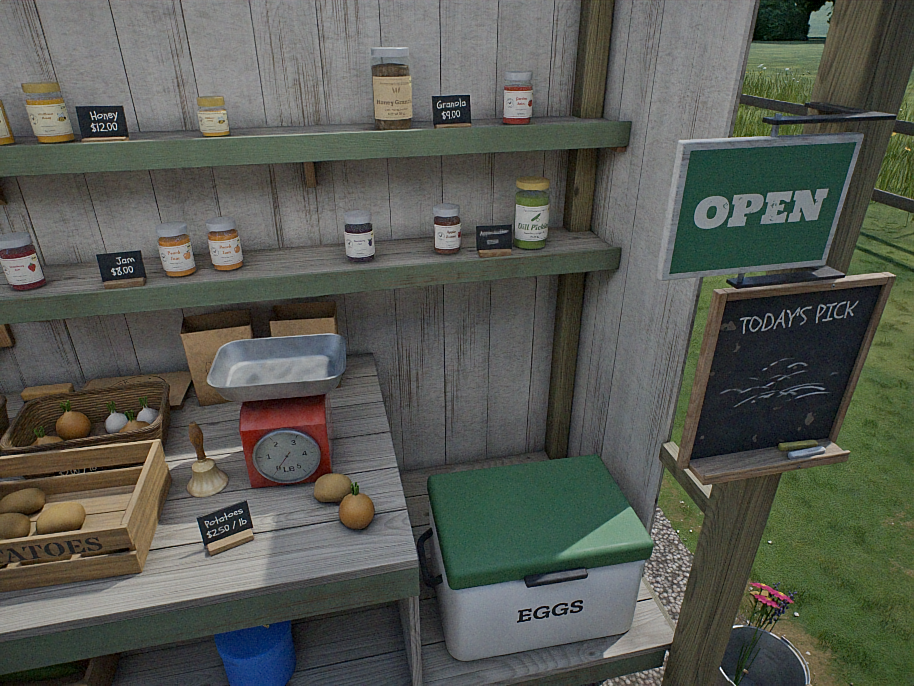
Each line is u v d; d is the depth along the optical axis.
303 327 1.519
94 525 1.173
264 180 1.509
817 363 1.002
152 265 1.480
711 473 1.000
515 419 2.035
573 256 1.524
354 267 1.463
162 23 1.314
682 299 1.305
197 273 1.433
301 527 1.180
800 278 0.837
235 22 1.343
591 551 1.334
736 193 0.756
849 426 2.913
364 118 1.494
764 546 2.257
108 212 1.463
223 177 1.484
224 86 1.395
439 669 1.410
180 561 1.107
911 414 2.999
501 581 1.316
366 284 1.437
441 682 1.382
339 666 1.417
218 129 1.307
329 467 1.279
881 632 1.942
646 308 1.459
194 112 1.406
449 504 1.460
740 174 0.745
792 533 2.313
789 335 0.960
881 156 0.858
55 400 1.427
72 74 1.320
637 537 1.365
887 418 2.970
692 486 1.334
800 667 1.630
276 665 1.331
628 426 1.618
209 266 1.473
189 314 1.624
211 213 1.517
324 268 1.458
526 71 1.433
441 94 1.506
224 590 1.051
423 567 1.453
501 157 1.615
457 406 1.956
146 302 1.342
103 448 1.225
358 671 1.406
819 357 0.997
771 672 1.726
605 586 1.389
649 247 1.416
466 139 1.362
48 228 1.451
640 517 1.604
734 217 0.771
